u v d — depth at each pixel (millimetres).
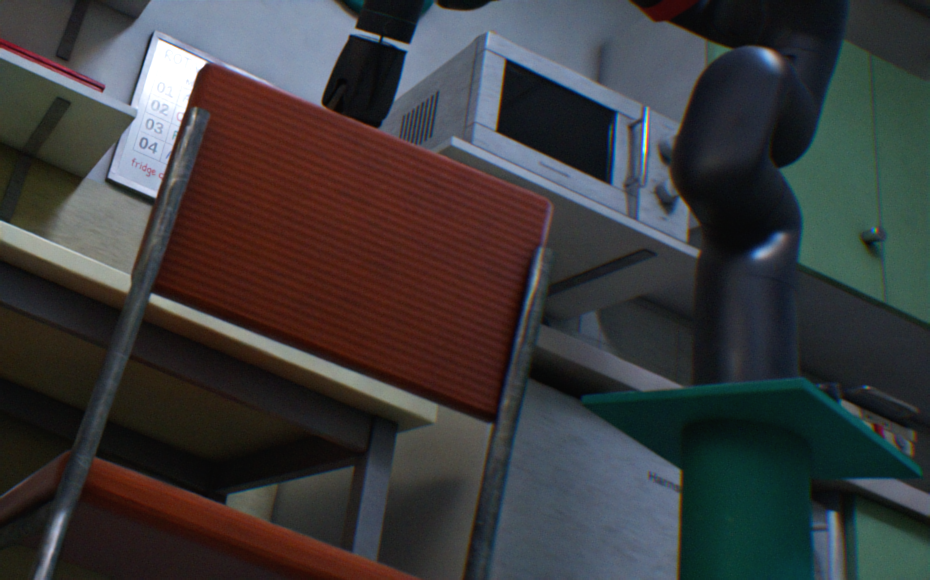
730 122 1140
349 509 1348
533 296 1036
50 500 982
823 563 1471
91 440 932
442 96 2013
